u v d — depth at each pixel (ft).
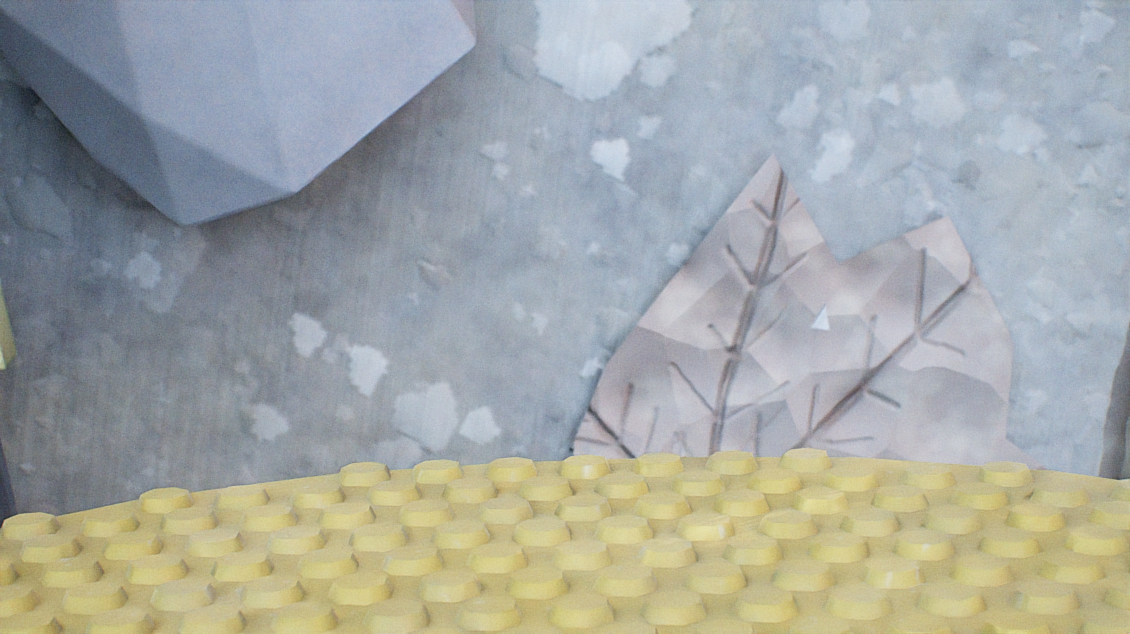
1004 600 0.322
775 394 0.932
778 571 0.333
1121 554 0.342
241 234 0.909
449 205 0.910
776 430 0.937
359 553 0.356
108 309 0.914
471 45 0.813
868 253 0.917
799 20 0.898
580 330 0.927
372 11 0.799
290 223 0.908
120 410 0.925
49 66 0.812
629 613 0.322
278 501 0.390
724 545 0.354
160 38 0.791
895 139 0.913
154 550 0.360
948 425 0.938
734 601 0.326
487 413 0.935
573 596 0.323
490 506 0.373
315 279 0.915
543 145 0.906
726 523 0.359
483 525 0.362
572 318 0.926
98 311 0.914
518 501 0.376
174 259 0.910
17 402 0.922
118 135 0.814
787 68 0.903
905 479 0.386
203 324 0.918
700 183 0.914
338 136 0.809
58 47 0.803
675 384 0.928
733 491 0.377
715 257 0.912
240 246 0.910
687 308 0.918
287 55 0.794
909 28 0.901
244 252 0.911
